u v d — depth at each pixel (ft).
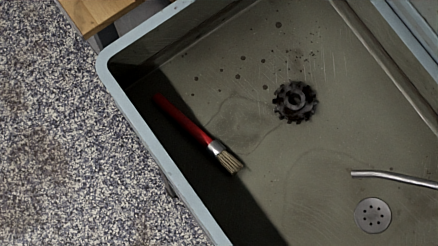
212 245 8.312
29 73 9.372
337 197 6.442
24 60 9.409
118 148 9.142
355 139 6.538
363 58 6.683
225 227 6.422
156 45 6.430
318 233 6.386
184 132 6.602
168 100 6.666
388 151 6.507
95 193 9.040
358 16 6.536
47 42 9.447
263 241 6.388
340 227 6.390
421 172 6.461
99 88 9.303
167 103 6.586
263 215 6.432
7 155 9.171
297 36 6.745
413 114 6.566
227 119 6.613
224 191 6.485
